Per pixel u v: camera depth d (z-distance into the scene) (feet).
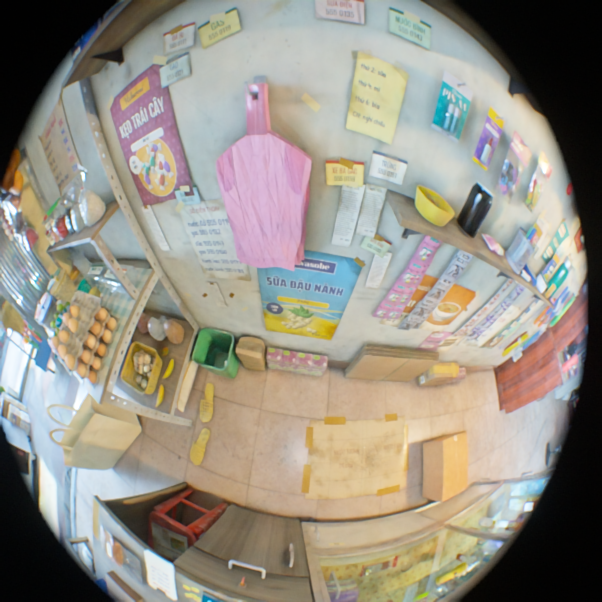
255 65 0.644
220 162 1.055
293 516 2.397
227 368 3.232
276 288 2.257
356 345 3.081
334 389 3.755
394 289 1.853
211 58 0.576
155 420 3.211
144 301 1.995
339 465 2.911
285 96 0.799
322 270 1.910
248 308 2.732
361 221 1.383
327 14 0.337
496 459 1.838
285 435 3.287
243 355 3.315
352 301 2.207
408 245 1.439
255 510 2.451
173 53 0.476
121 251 2.140
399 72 0.499
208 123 0.943
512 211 0.664
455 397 3.275
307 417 3.471
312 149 1.052
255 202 1.281
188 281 2.467
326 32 0.438
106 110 0.604
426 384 3.469
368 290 2.007
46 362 2.543
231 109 0.874
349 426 3.315
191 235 1.789
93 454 1.684
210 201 1.462
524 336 1.544
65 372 3.216
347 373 3.685
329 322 2.637
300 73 0.672
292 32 0.465
